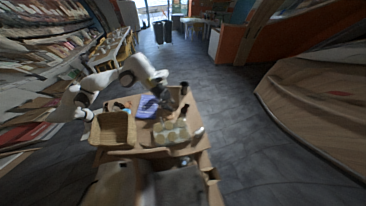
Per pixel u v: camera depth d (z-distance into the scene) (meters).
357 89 0.985
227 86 2.124
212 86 2.130
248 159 1.222
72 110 0.620
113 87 2.204
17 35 1.865
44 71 1.561
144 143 0.697
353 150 1.089
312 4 2.377
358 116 0.930
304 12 1.818
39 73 1.518
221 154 1.325
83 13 2.696
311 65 1.114
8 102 1.601
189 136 0.696
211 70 2.439
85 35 2.693
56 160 1.303
